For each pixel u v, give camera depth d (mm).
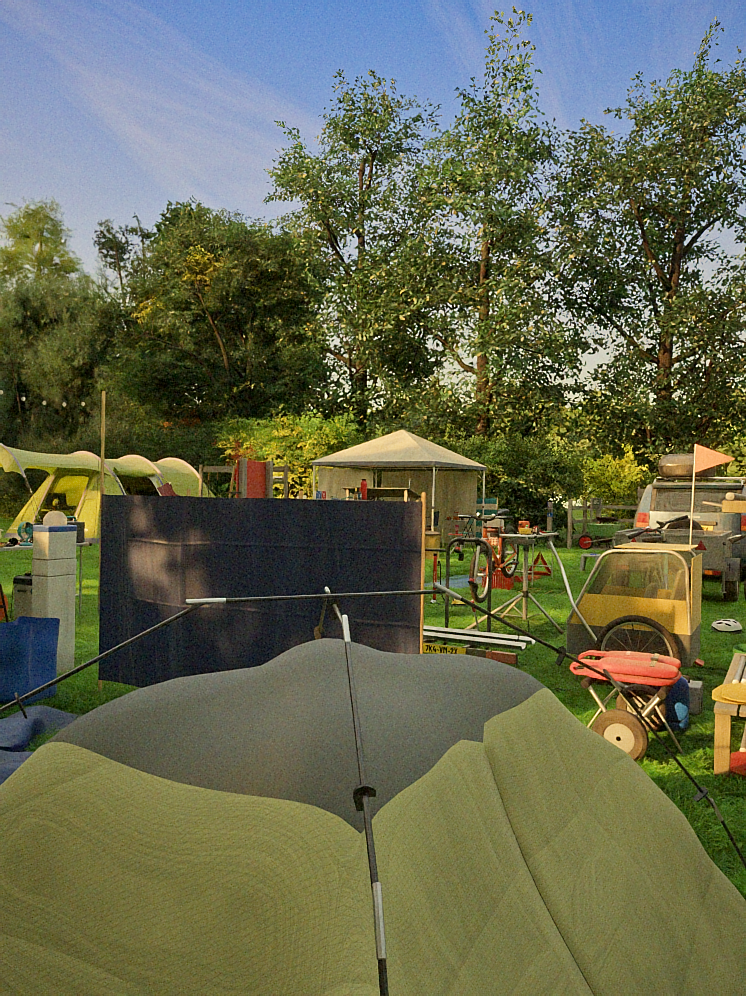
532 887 1268
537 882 1290
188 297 26588
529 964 1142
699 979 1562
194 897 980
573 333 24258
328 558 3756
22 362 29207
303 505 3829
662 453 22273
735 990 1650
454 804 1162
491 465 19025
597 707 4323
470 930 1065
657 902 1571
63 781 1166
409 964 896
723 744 3262
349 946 862
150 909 996
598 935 1343
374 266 26173
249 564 3955
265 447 23236
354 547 3639
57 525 4814
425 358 25118
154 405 27277
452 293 22245
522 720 1496
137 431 27594
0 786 1222
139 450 26969
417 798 1075
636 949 1413
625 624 4703
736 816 2874
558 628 6830
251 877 960
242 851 987
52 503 18444
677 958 1527
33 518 17637
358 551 3629
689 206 23414
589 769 1647
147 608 4303
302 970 863
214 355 27157
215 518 4037
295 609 3858
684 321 21879
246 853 983
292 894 923
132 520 4329
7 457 15587
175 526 4194
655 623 4611
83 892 1050
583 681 3594
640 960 1403
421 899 983
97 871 1059
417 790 1086
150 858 1037
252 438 23600
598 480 20941
